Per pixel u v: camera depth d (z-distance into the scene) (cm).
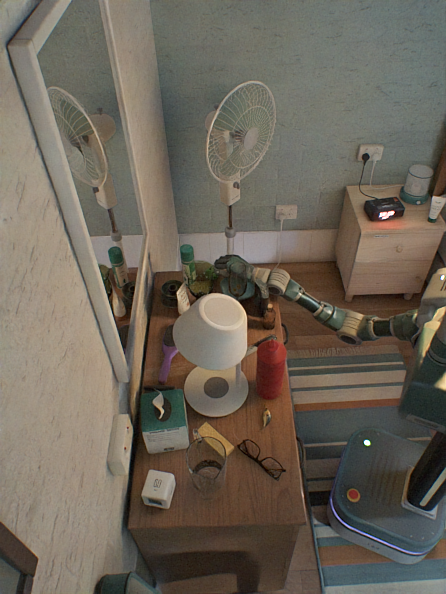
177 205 268.1
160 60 211.8
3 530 52.9
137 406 142.6
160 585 161.9
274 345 128.0
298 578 181.7
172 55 210.5
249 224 279.2
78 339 88.3
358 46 209.9
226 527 118.8
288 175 256.1
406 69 217.6
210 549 134.7
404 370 243.9
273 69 216.0
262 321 161.9
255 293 164.5
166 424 122.8
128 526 117.9
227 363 119.2
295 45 208.9
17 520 61.0
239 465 127.9
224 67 214.8
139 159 159.5
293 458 129.0
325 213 275.0
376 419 225.3
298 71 216.9
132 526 117.8
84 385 91.4
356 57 213.2
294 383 239.7
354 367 245.5
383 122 235.7
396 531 169.1
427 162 252.6
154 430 121.8
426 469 156.5
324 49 210.4
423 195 244.4
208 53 210.3
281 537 128.7
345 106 229.3
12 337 61.2
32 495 65.8
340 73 218.0
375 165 253.1
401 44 209.7
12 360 61.0
